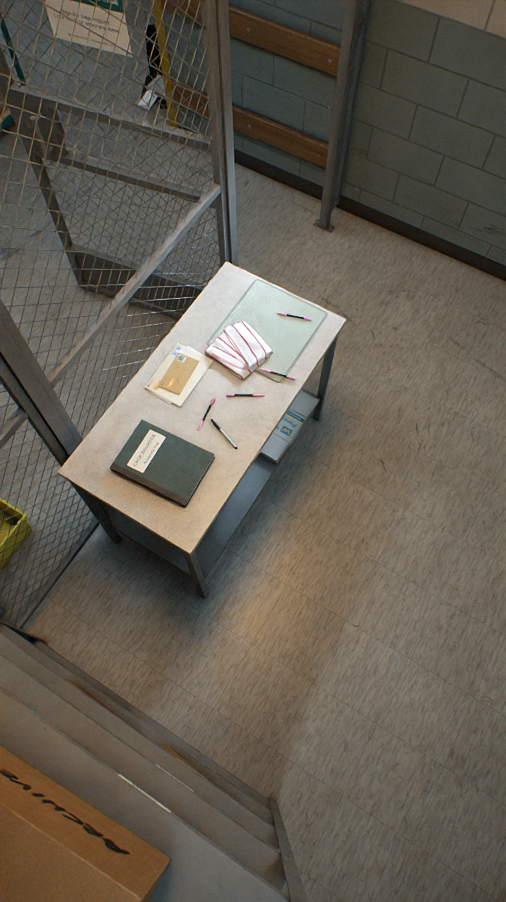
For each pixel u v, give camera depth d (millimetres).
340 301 3486
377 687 2640
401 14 2695
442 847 2398
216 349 2354
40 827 734
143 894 717
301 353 2369
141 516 2100
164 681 2653
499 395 3231
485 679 2652
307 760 2525
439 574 2841
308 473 3051
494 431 3144
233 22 3129
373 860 2381
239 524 2714
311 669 2671
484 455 3089
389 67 2911
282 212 3765
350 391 3244
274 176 3852
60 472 2168
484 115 2851
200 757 2423
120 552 2889
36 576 2577
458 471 3053
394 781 2493
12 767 910
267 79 3323
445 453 3094
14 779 856
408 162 3264
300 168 3694
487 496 2999
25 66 4338
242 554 2883
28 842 717
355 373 3289
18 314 3455
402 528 2933
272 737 2561
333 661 2685
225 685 2645
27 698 1397
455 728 2573
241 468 2173
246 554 2883
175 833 944
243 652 2701
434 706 2609
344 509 2973
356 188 3587
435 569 2851
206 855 932
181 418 2256
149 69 4284
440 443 3117
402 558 2873
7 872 705
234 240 2631
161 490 2109
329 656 2693
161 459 2157
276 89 3343
